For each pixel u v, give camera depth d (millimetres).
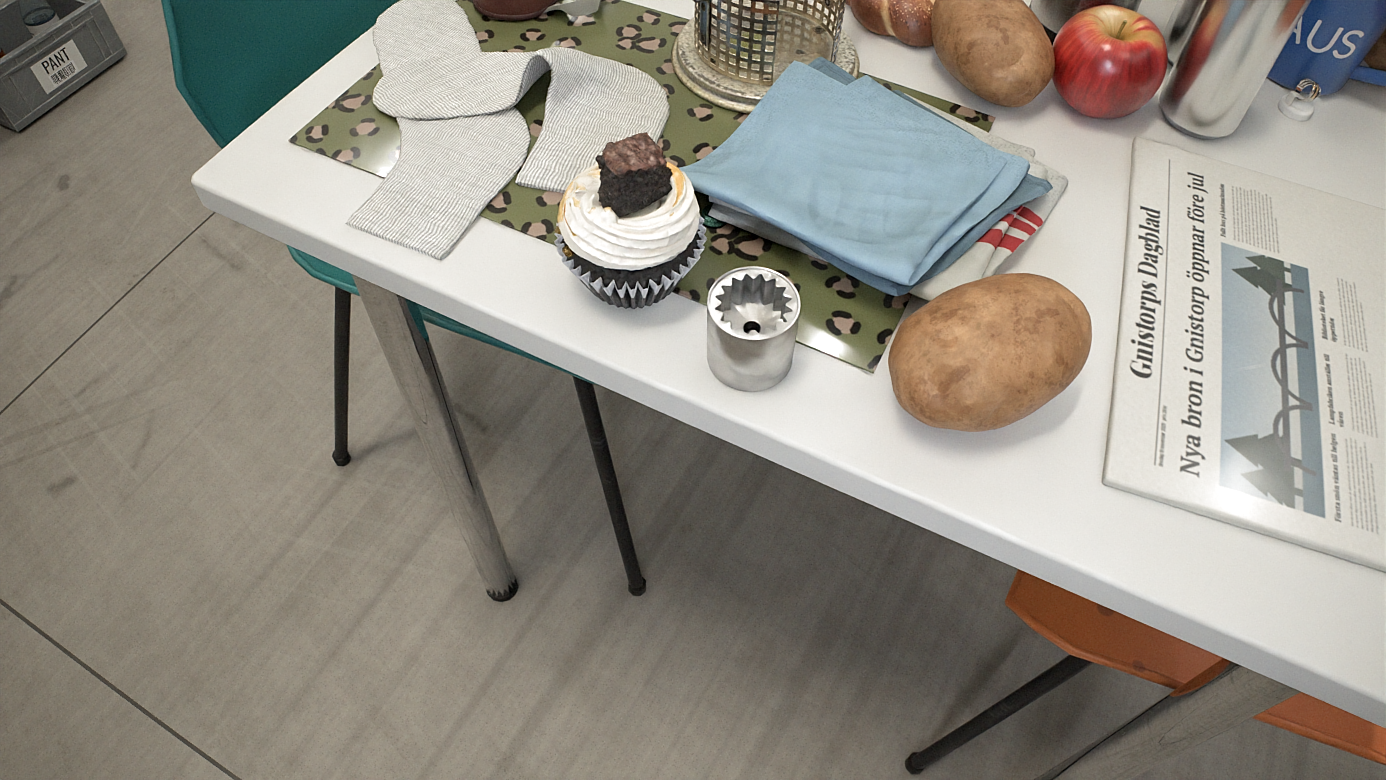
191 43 730
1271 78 632
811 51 609
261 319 1418
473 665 1101
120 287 1458
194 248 1511
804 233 476
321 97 599
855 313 488
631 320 486
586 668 1103
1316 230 530
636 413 1323
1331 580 399
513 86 594
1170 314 486
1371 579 400
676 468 1271
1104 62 547
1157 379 459
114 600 1133
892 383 432
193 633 1112
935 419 415
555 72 558
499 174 543
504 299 493
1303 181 567
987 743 1051
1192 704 558
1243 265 510
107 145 1678
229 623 1122
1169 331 479
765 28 548
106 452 1267
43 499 1219
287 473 1254
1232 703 521
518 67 607
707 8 557
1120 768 664
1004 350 402
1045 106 603
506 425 1308
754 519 1226
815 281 501
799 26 627
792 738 1056
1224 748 1041
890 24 627
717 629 1135
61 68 1726
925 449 441
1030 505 423
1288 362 467
